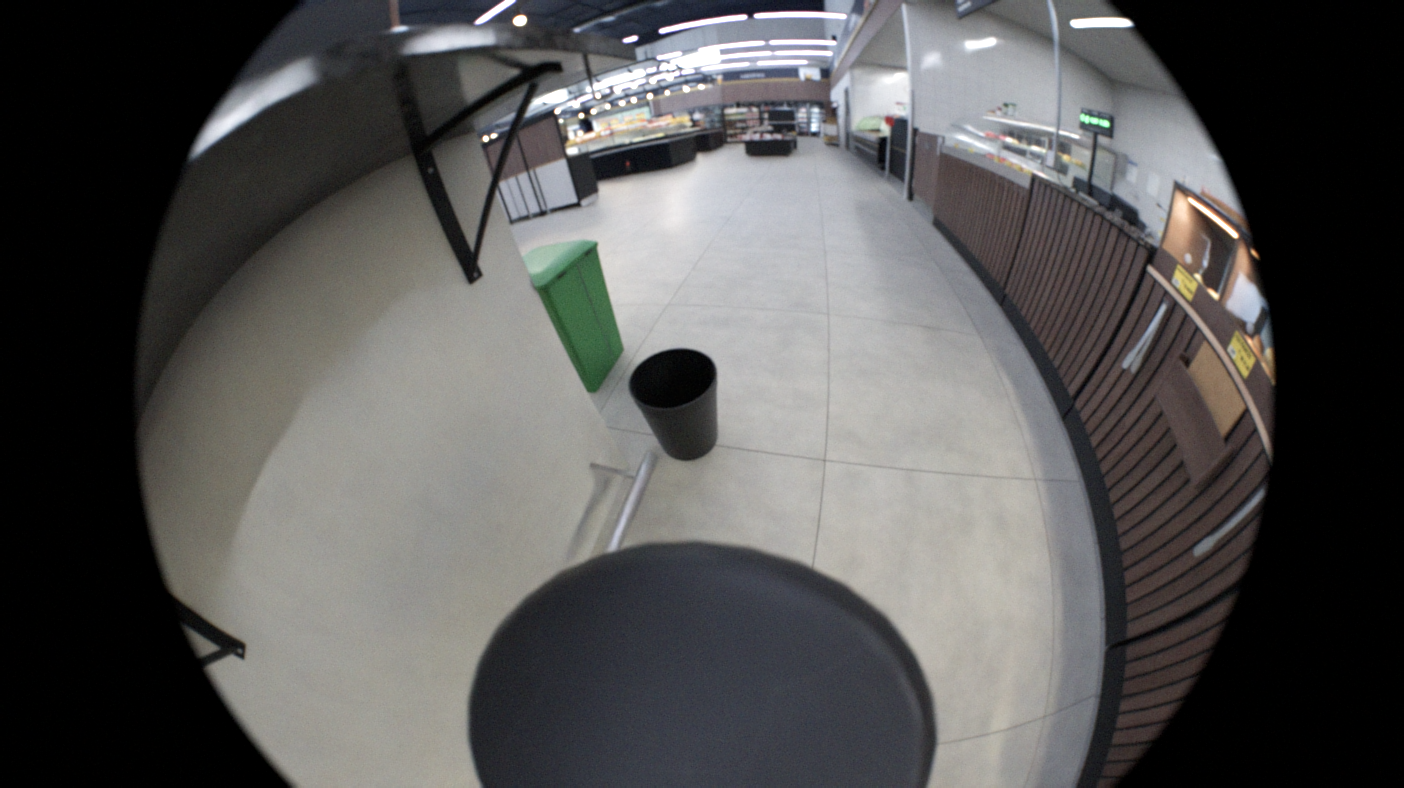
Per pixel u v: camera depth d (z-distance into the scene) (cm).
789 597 16.2
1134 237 31.6
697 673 13.7
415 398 37.3
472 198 39.4
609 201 433.9
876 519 84.2
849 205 292.6
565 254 104.1
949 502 82.0
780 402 120.1
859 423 108.4
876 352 131.9
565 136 366.5
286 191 7.0
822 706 11.3
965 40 123.1
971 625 55.1
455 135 29.6
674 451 103.5
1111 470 52.4
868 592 70.4
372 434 30.2
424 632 33.7
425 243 33.9
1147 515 29.4
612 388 137.3
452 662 37.4
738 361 138.4
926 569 70.4
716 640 15.0
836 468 98.2
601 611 16.6
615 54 21.4
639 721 11.8
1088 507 61.1
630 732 11.2
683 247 238.5
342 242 21.0
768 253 212.7
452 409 44.4
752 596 16.6
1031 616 48.6
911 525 80.4
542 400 66.3
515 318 55.7
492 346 51.4
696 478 103.1
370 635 23.2
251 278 9.2
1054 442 83.5
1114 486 49.2
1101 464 58.0
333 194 16.9
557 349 69.1
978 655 48.3
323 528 20.8
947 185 194.5
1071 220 66.6
